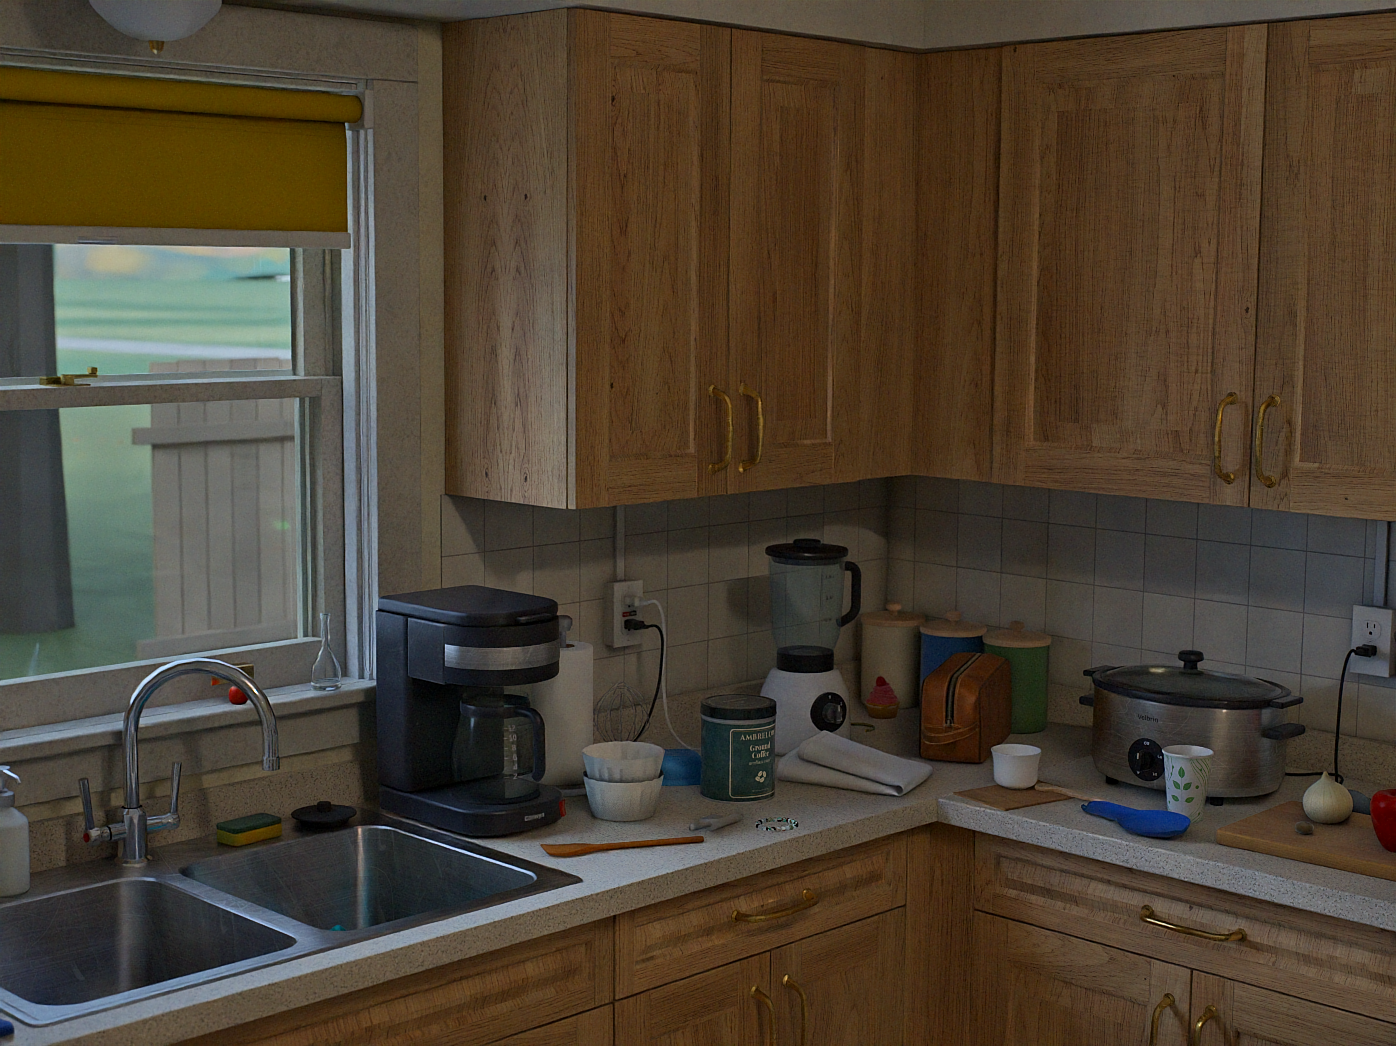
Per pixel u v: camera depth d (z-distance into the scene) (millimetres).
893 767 3435
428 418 3363
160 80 2925
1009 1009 3359
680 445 3338
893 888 3382
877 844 3341
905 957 3423
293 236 3128
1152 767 3360
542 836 3125
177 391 3086
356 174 3236
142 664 3091
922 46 3632
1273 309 3225
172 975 2856
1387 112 3068
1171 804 3241
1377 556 3466
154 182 2962
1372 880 2931
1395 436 3101
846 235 3569
